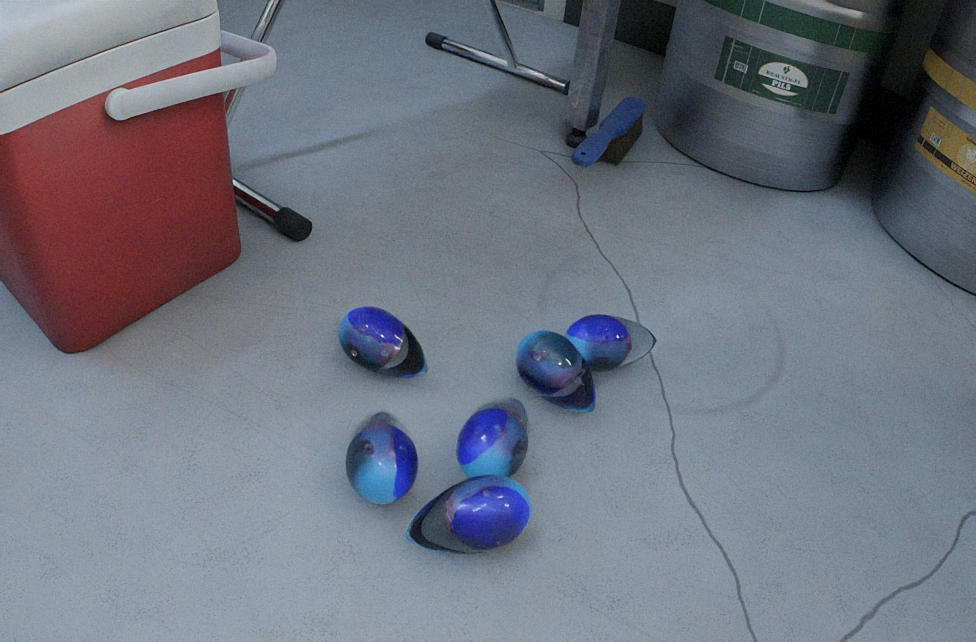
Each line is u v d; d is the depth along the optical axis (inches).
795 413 25.36
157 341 25.14
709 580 19.74
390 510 20.76
